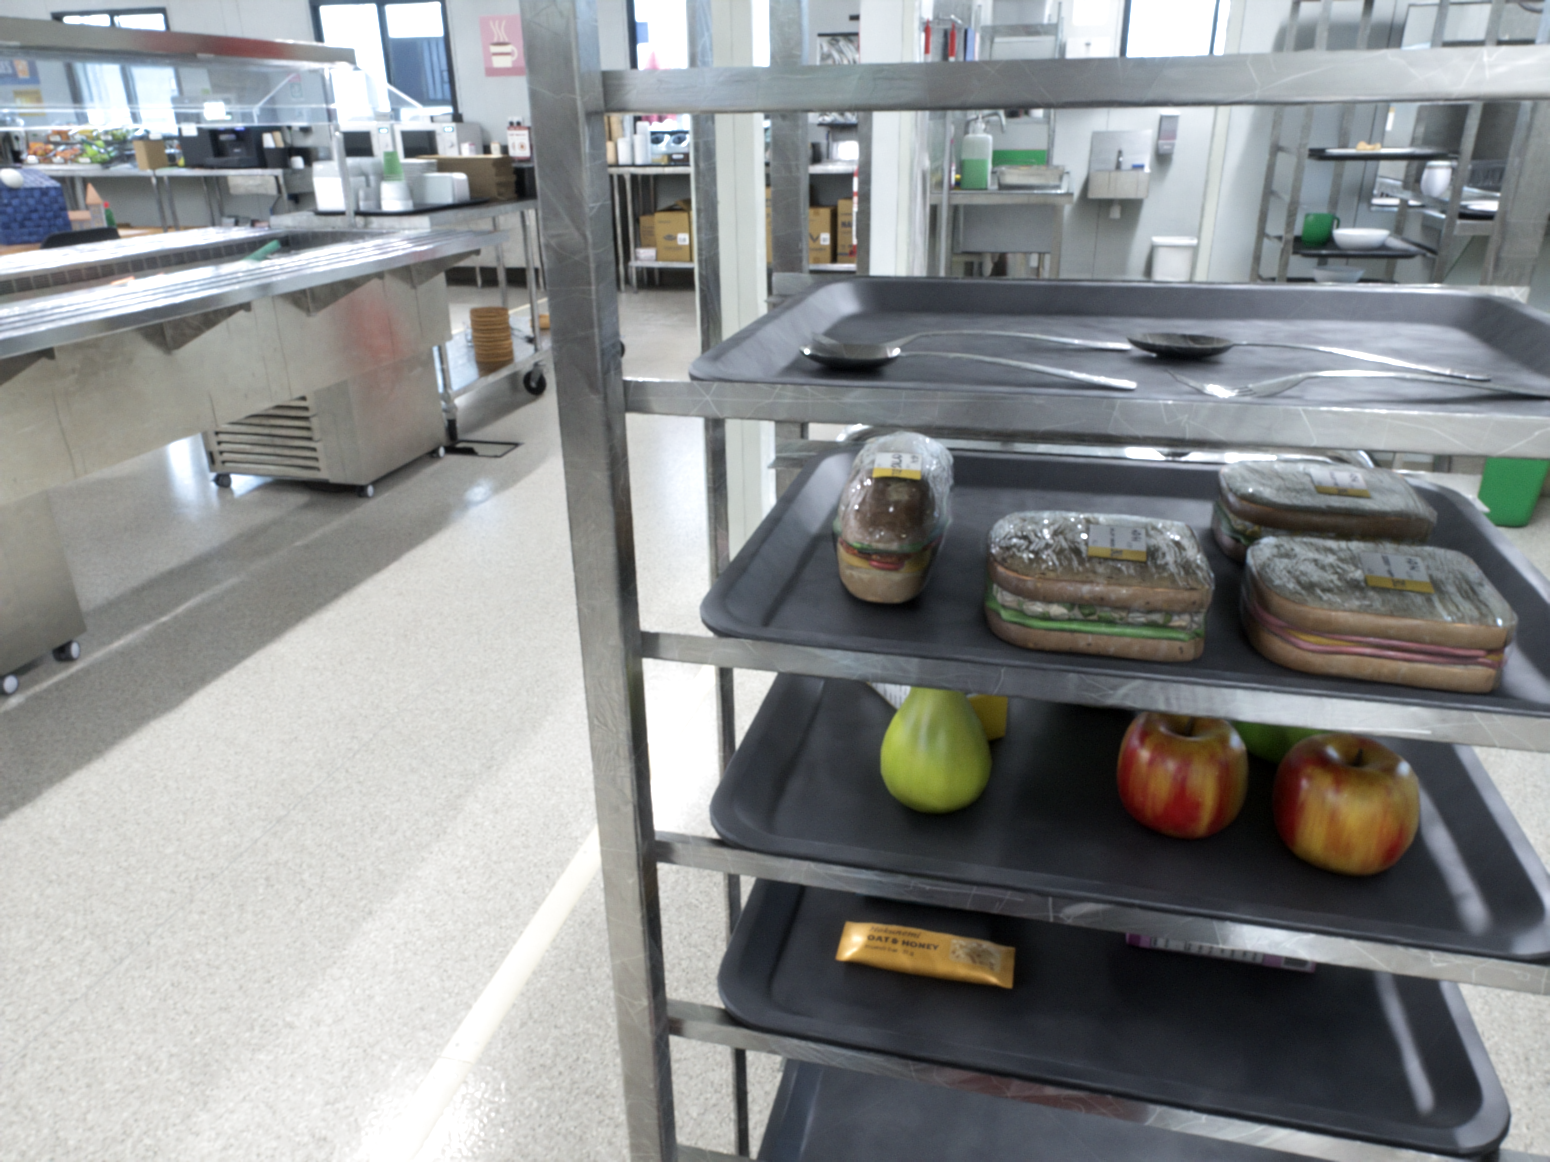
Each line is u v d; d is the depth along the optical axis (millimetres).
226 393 3148
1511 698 526
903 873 592
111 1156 1435
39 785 2245
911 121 3792
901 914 778
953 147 5742
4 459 2496
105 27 2934
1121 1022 683
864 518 623
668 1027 666
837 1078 969
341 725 2450
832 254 7990
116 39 2971
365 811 2144
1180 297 756
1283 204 3607
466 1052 1584
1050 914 569
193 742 2392
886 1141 909
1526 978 517
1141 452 1426
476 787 2215
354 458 3842
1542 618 575
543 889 1919
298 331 3424
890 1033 653
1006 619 582
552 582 3187
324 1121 1480
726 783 668
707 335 670
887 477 649
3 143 9716
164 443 2943
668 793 2185
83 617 3009
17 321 2323
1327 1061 653
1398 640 531
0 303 3121
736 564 646
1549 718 475
